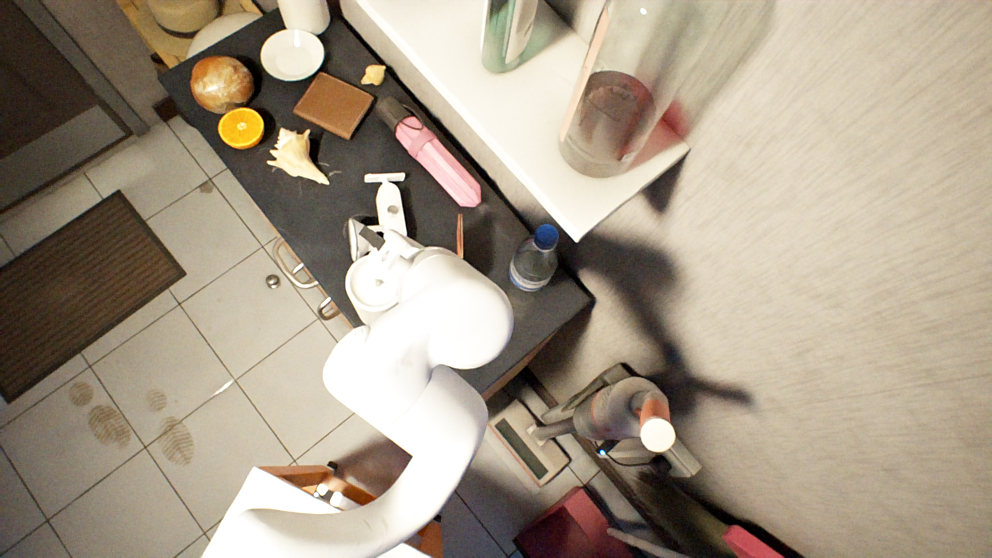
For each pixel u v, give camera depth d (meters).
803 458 0.789
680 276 0.748
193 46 1.321
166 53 1.476
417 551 1.003
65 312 1.754
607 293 0.962
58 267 1.790
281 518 0.417
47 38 1.480
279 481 1.013
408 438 0.466
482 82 0.578
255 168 0.994
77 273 1.791
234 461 1.687
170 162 1.928
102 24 1.561
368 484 1.705
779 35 0.426
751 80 0.471
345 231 0.977
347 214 0.986
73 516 1.607
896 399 0.571
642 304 0.885
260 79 1.043
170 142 1.948
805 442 0.759
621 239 0.810
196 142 1.956
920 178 0.409
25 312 1.743
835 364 0.611
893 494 0.675
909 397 0.554
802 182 0.495
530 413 1.765
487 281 0.464
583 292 0.987
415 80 1.039
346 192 0.997
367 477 1.710
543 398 1.790
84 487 1.630
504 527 1.707
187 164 1.931
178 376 1.739
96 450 1.660
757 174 0.531
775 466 0.871
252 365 1.769
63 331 1.738
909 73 0.371
